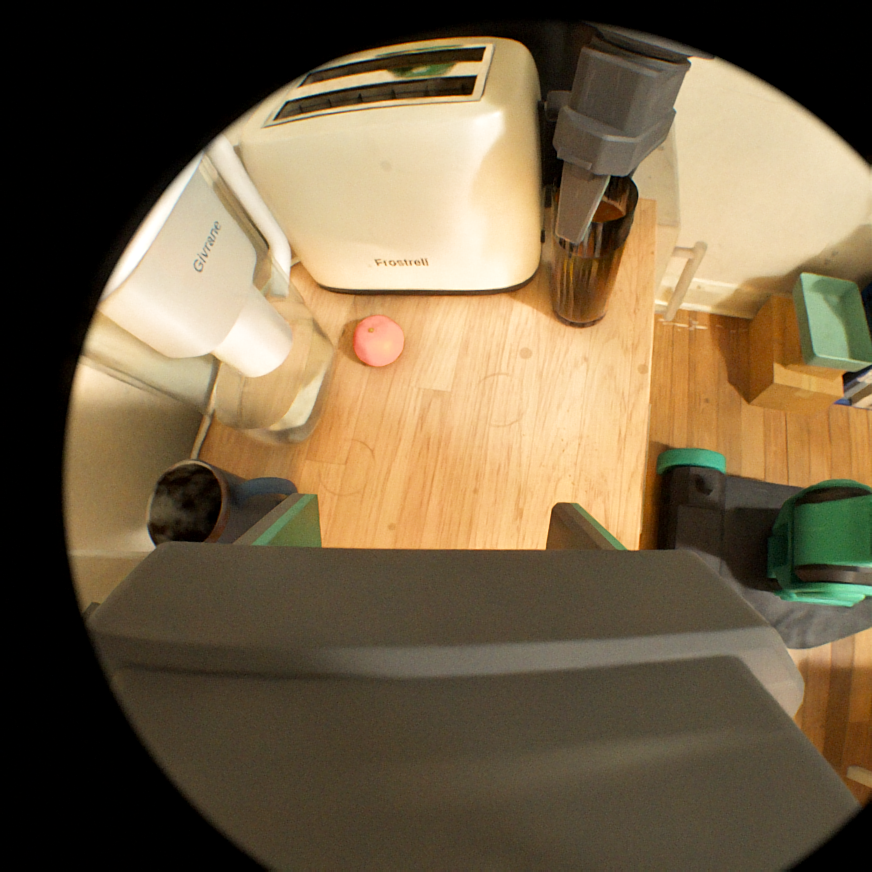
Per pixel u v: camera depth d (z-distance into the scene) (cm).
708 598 6.0
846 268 114.9
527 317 42.8
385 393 41.1
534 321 42.7
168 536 30.1
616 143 21.9
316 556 5.8
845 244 106.4
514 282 41.6
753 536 108.4
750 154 88.1
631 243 45.0
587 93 21.2
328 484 39.0
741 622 5.5
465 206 31.9
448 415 40.4
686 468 109.8
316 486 39.0
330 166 28.2
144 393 37.3
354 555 6.0
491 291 42.3
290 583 5.2
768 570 97.0
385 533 37.7
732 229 111.9
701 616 5.6
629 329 42.2
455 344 42.3
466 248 36.4
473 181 29.7
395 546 37.4
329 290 43.6
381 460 39.4
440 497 38.4
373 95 28.0
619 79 19.7
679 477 110.6
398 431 40.1
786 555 89.0
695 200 105.0
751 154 88.1
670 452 115.8
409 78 26.8
